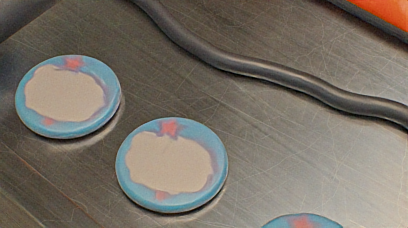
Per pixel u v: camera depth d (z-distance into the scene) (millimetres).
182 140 412
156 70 453
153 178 397
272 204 396
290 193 400
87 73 442
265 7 483
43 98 431
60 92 433
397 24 454
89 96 432
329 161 411
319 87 429
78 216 324
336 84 444
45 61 449
